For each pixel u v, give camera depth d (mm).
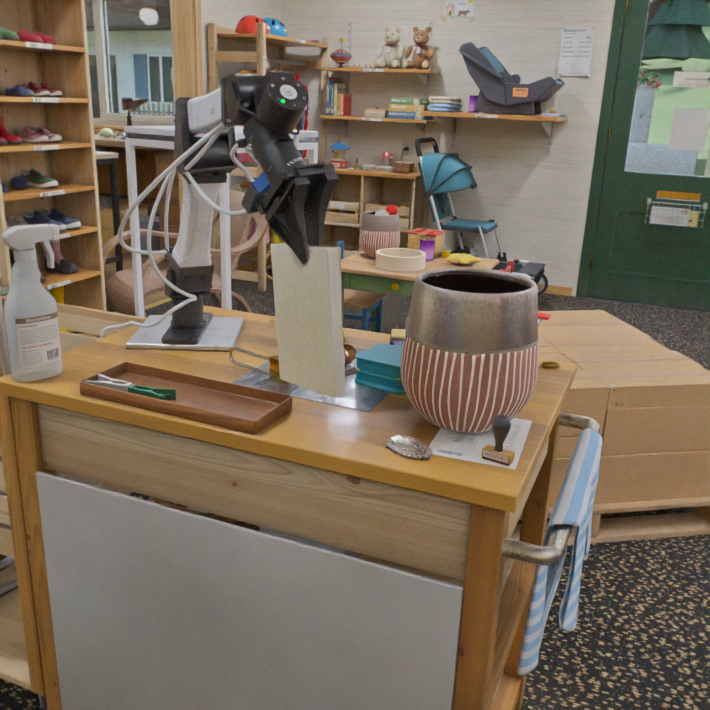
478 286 1202
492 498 974
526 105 4744
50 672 1471
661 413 2263
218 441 1124
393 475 1022
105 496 1266
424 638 1092
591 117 4977
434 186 4954
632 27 4740
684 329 4642
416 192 5240
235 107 1069
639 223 5060
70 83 3568
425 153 5474
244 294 5074
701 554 2297
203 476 1195
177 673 1321
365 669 1152
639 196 5002
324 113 5614
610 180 5043
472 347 1048
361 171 5330
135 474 1251
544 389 1323
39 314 1246
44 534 1354
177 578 1255
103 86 6417
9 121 3491
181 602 1267
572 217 5203
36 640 1501
